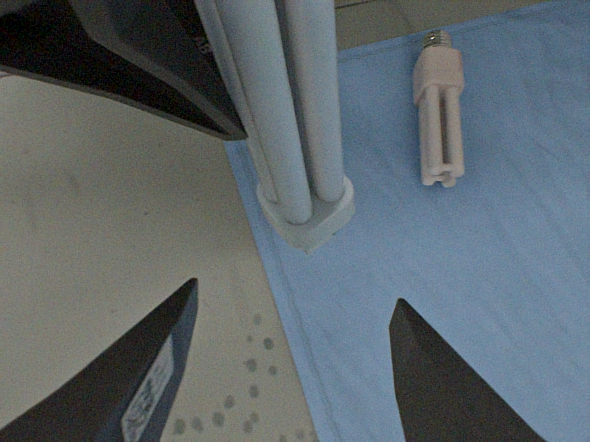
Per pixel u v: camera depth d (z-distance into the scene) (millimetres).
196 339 264
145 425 75
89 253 284
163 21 90
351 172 318
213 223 297
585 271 293
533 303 282
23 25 99
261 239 292
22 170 307
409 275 286
